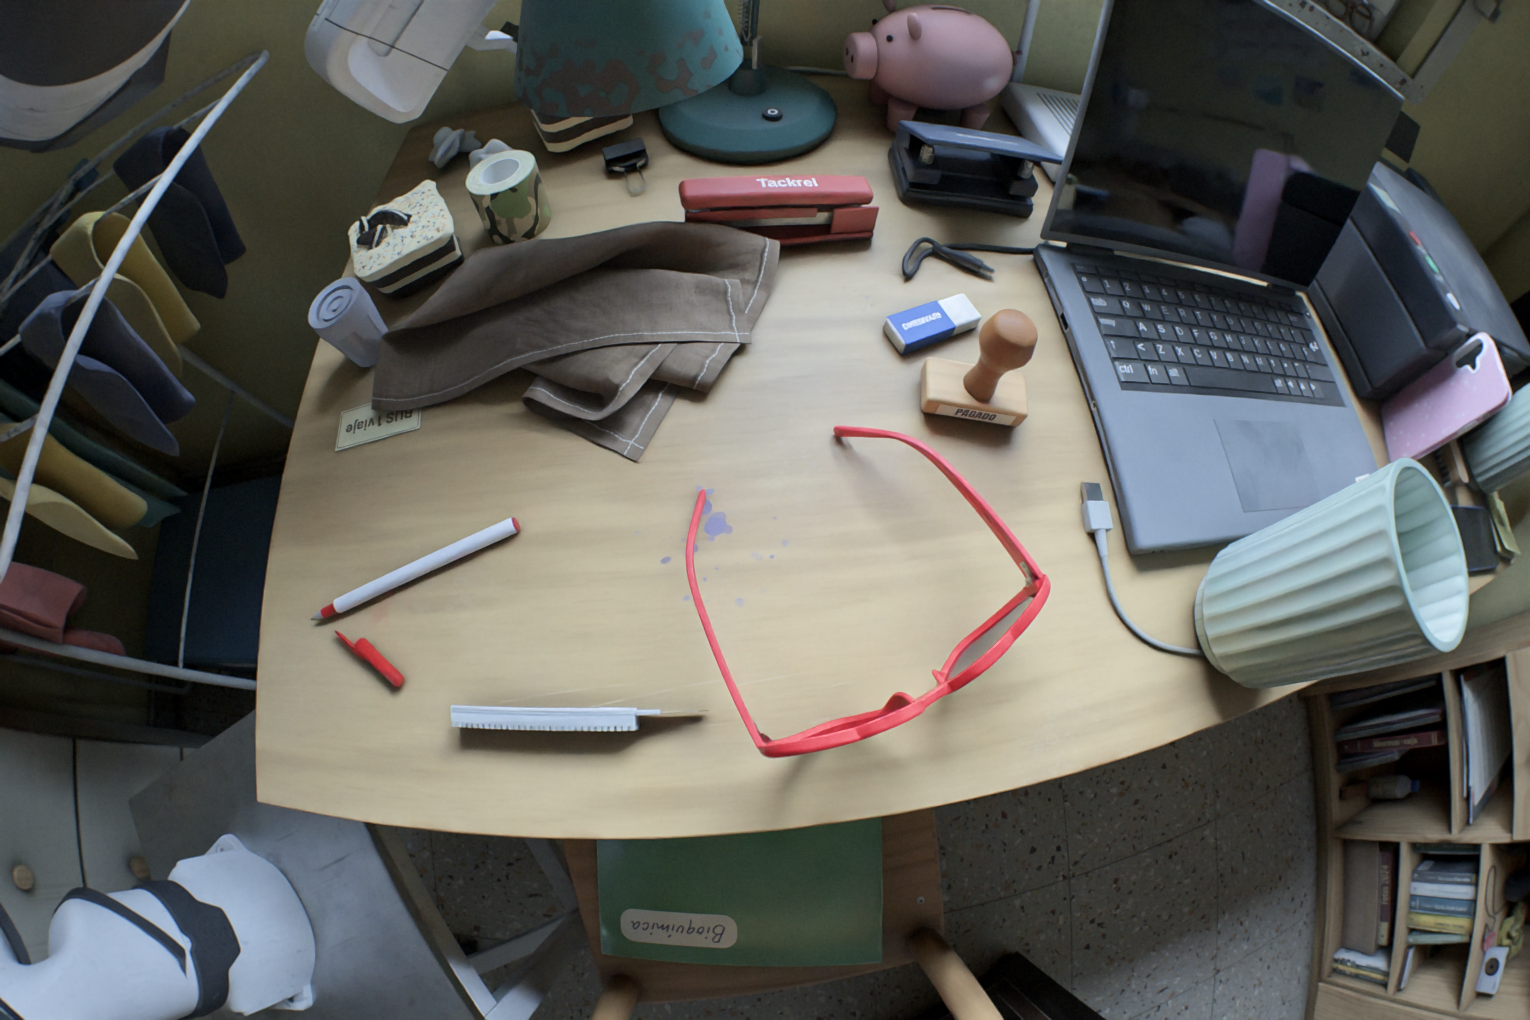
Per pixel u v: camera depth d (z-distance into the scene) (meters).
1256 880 0.788
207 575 0.749
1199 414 0.303
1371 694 0.731
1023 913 0.815
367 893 0.347
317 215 0.508
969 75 0.342
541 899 0.822
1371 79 0.175
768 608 0.275
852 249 0.357
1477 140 0.274
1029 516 0.293
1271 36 0.184
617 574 0.280
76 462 0.189
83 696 0.607
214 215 0.300
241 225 0.475
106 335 0.196
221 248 0.330
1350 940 0.600
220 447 0.931
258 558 0.765
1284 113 0.226
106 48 0.054
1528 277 0.366
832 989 0.774
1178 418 0.301
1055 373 0.327
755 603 0.276
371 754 0.242
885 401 0.316
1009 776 0.246
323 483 0.295
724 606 0.275
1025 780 0.245
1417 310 0.248
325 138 0.418
